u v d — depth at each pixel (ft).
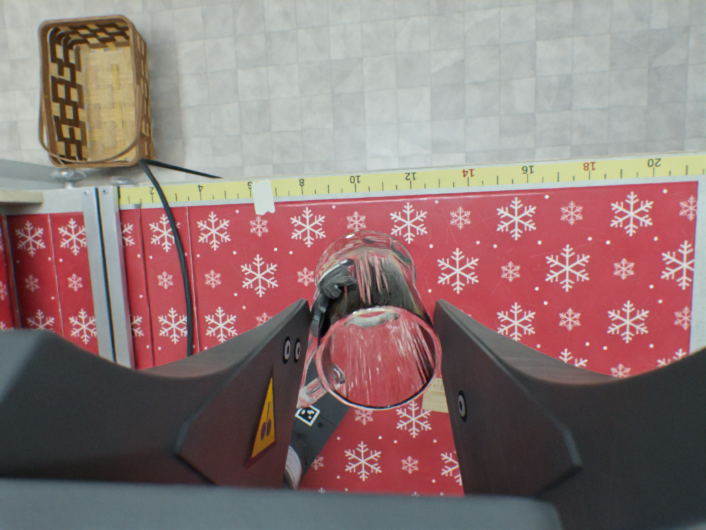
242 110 4.179
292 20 4.014
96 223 1.273
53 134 4.072
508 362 0.254
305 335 0.456
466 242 1.173
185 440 0.184
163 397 0.170
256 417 0.289
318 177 1.206
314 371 1.241
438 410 1.229
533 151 3.867
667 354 1.137
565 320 1.162
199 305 1.301
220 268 1.278
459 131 3.932
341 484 1.309
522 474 0.226
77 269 1.342
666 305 1.123
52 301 1.368
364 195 1.196
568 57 3.738
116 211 1.271
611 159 1.100
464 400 0.344
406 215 1.186
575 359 1.171
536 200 1.136
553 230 1.139
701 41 3.588
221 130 4.230
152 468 0.164
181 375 0.202
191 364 0.248
